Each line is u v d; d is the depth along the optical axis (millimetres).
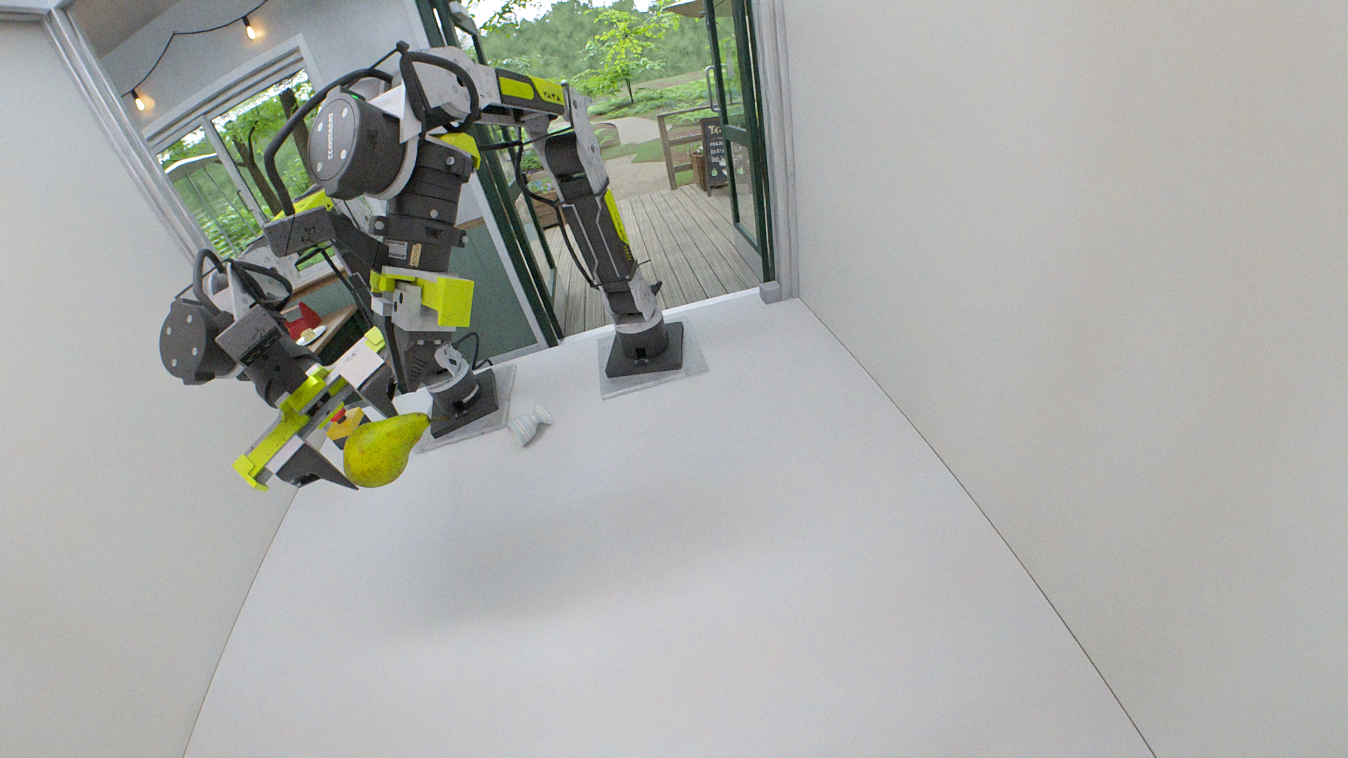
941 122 341
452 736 335
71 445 268
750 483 546
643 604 439
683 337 815
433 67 223
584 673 384
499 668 393
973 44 266
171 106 1064
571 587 464
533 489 591
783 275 845
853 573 428
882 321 583
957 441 474
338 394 316
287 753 305
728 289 2811
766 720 330
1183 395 194
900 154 420
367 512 594
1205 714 176
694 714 343
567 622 431
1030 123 250
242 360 218
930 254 432
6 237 197
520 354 2505
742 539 485
